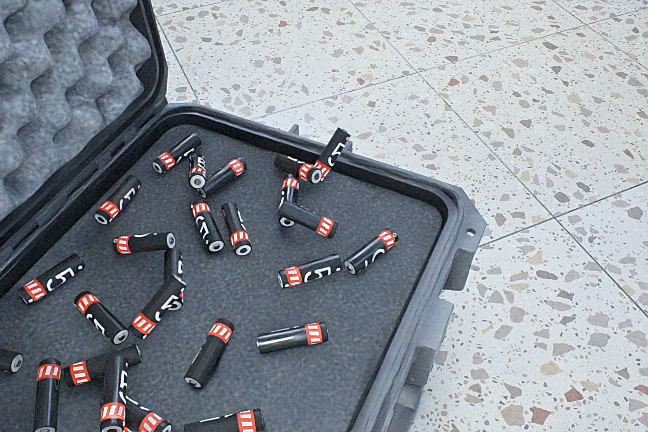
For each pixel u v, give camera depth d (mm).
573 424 518
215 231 486
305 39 913
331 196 530
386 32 925
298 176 526
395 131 772
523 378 546
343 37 916
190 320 447
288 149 564
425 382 453
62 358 426
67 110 486
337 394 408
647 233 659
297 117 791
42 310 452
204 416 398
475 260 635
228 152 568
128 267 479
